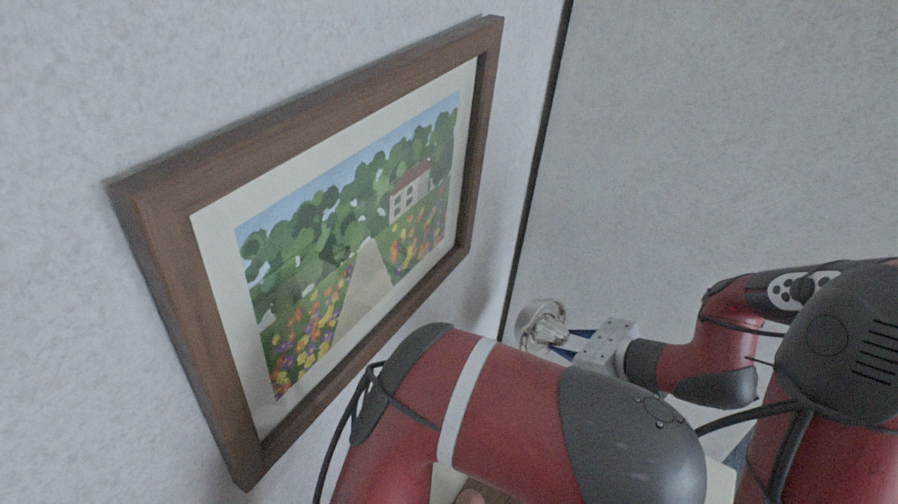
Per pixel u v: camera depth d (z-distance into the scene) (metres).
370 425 0.366
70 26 0.248
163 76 0.297
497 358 0.353
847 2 0.643
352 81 0.416
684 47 0.765
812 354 0.394
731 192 0.834
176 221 0.306
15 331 0.280
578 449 0.303
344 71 0.435
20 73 0.238
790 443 0.406
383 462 0.360
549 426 0.316
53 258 0.282
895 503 0.397
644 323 1.071
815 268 0.587
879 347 0.355
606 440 0.301
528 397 0.328
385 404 0.363
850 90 0.683
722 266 0.908
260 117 0.358
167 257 0.310
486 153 0.797
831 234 0.783
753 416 0.425
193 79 0.315
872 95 0.674
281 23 0.357
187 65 0.308
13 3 0.226
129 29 0.271
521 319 0.984
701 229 0.895
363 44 0.443
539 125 0.986
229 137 0.332
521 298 1.245
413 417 0.347
